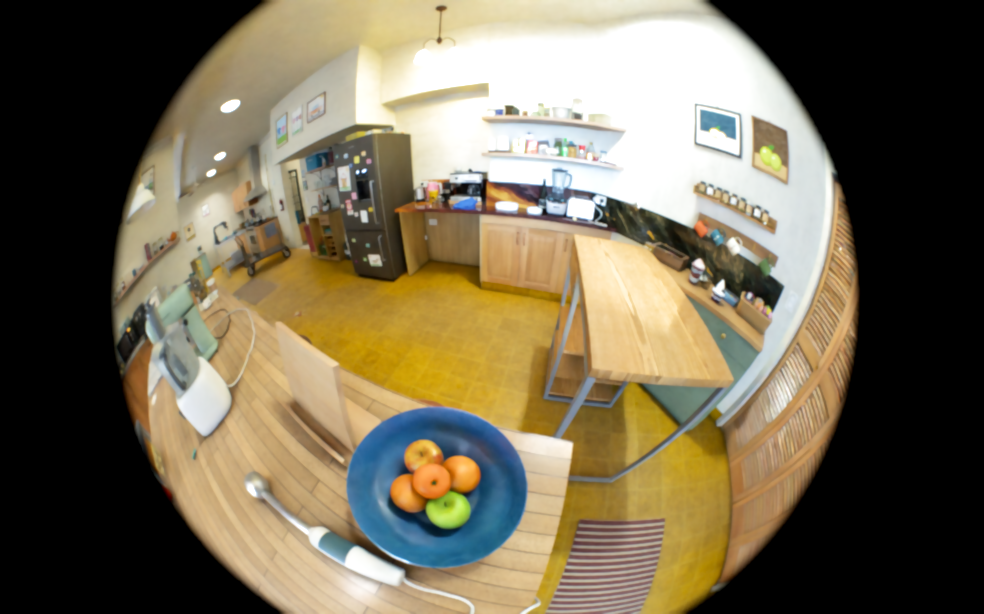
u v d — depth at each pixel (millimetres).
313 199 3378
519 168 2039
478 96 1916
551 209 1974
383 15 732
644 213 1482
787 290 496
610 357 507
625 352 517
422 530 250
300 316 2180
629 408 1331
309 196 3368
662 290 777
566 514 808
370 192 2159
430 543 223
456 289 2653
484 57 1418
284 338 374
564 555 598
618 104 1259
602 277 851
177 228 834
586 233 1954
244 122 1495
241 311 772
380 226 2365
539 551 225
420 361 1756
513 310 2322
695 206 1063
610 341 554
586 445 1155
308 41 653
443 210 2211
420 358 1782
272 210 3953
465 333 2039
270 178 3420
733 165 662
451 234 2987
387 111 2083
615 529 661
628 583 316
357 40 1034
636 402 1362
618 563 465
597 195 1868
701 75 470
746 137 460
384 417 462
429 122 2222
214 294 926
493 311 2308
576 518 778
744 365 661
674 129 950
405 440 389
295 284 2828
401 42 1350
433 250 3208
